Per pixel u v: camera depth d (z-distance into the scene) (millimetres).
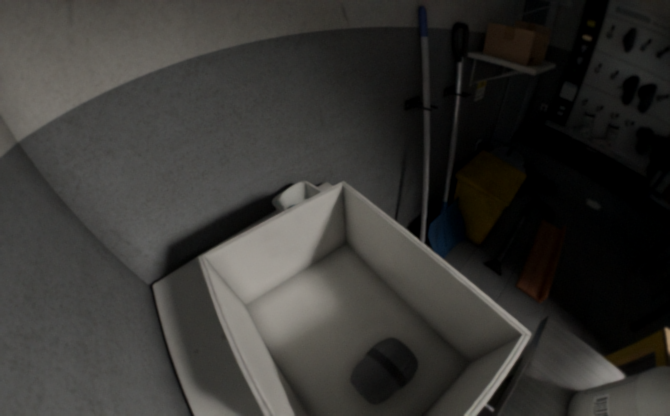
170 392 288
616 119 1682
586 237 1465
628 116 1555
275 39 398
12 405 58
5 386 61
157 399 246
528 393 268
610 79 1546
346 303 422
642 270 1153
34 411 73
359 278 459
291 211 366
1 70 117
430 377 318
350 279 458
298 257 442
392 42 593
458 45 753
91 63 214
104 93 250
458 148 1375
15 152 166
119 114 283
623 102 1373
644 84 1270
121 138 304
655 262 1170
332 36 472
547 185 1958
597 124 1890
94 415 130
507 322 223
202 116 390
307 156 627
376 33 541
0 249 112
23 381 79
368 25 512
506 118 2359
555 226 1578
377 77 634
